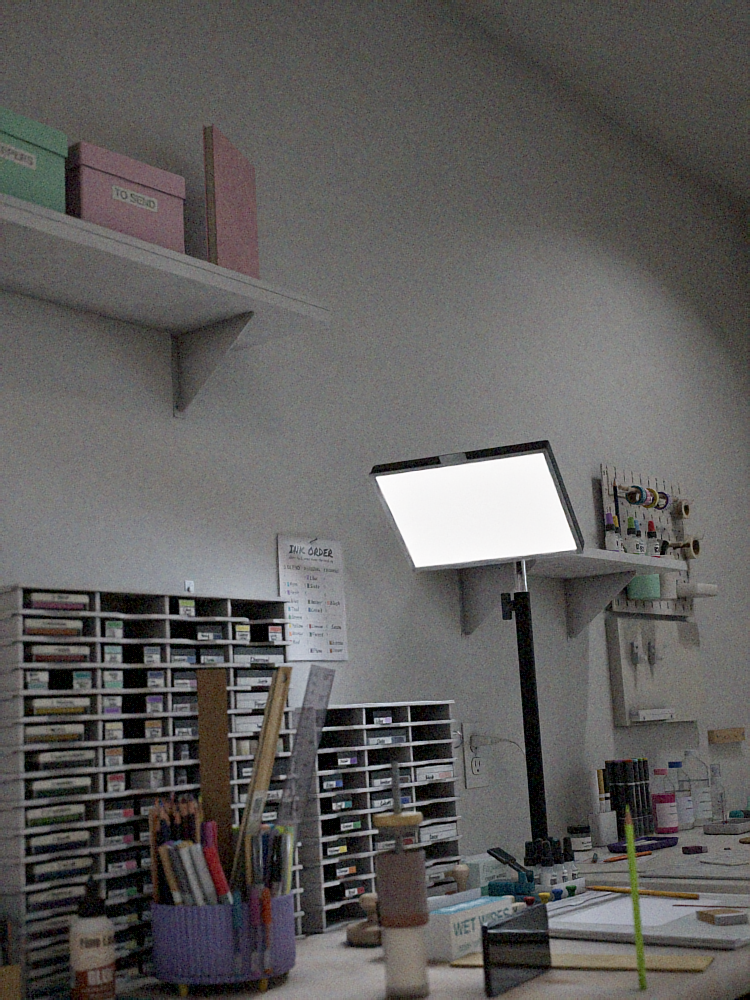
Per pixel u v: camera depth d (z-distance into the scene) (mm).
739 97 3089
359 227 2259
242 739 1721
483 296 2555
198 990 1359
